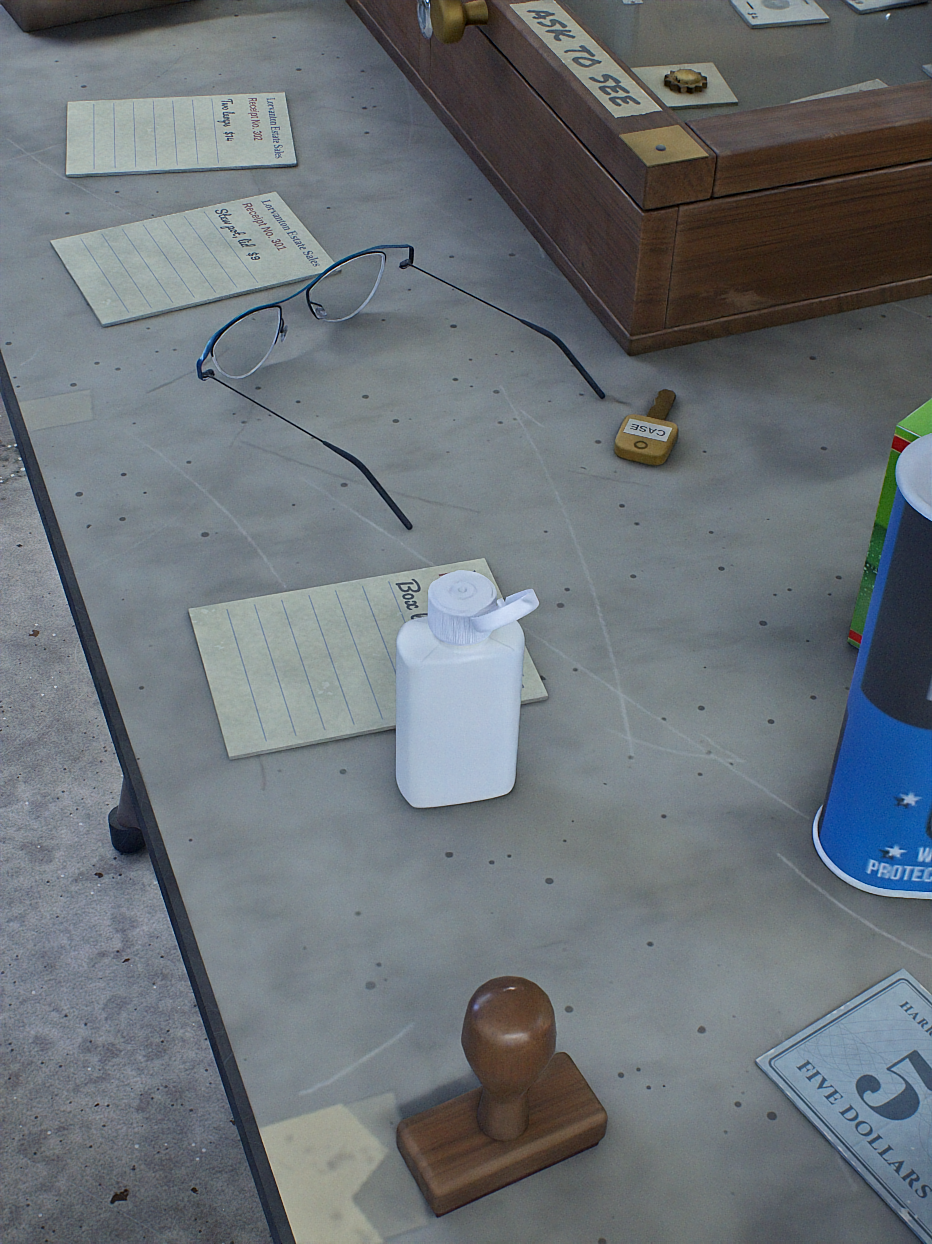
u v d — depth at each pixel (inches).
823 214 34.49
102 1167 54.58
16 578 73.92
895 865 25.07
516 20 36.52
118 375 34.15
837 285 35.79
